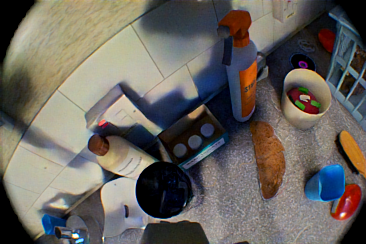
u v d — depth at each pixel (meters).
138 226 0.362
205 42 0.329
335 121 0.333
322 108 0.329
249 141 0.391
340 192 0.200
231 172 0.373
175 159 0.418
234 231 0.312
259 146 0.367
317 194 0.218
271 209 0.309
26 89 0.177
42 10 0.124
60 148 0.286
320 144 0.328
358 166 0.236
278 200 0.313
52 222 0.337
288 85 0.379
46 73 0.190
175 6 0.238
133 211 0.382
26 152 0.228
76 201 0.437
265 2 0.323
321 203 0.271
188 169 0.403
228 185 0.362
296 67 0.423
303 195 0.297
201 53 0.345
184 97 0.413
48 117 0.230
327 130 0.334
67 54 0.197
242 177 0.360
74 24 0.174
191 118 0.422
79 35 0.190
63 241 0.391
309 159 0.325
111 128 0.291
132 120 0.312
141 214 0.374
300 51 0.453
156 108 0.384
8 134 0.184
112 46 0.230
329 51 0.405
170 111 0.419
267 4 0.331
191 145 0.406
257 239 0.288
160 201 0.236
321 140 0.331
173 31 0.273
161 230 0.062
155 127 0.427
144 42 0.258
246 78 0.275
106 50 0.228
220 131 0.420
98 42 0.218
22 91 0.173
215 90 0.465
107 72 0.256
